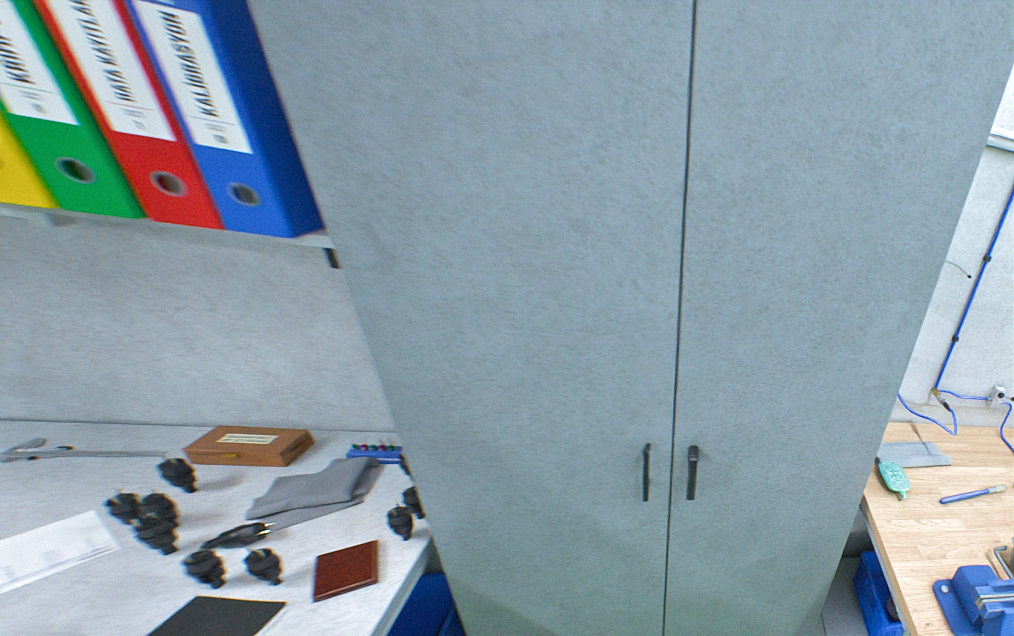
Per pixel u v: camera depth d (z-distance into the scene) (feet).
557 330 2.467
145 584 2.668
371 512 3.342
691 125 2.084
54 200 1.960
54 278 2.982
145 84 1.818
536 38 1.815
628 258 2.342
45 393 3.326
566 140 2.016
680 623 4.167
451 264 2.187
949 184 2.482
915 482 4.351
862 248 2.577
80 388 3.355
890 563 3.478
